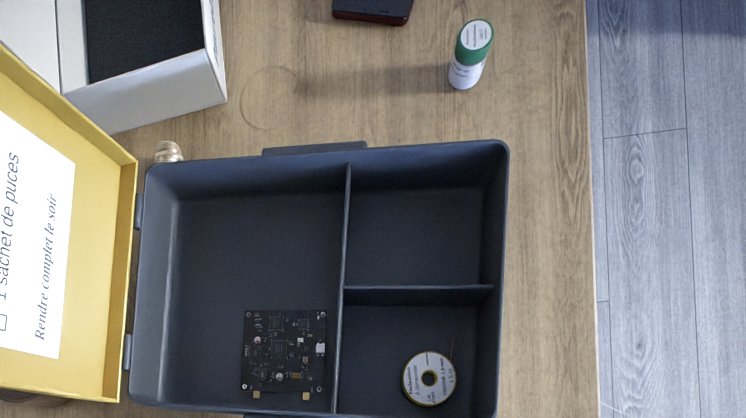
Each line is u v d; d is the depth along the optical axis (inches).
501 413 14.46
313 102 16.46
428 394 14.43
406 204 15.35
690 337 43.33
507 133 14.88
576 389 14.01
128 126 17.93
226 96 17.17
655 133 44.94
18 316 12.23
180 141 17.60
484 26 13.71
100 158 14.54
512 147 14.82
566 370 14.10
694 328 43.30
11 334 12.07
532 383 14.30
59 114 12.93
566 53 14.60
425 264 15.10
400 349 15.13
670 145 44.58
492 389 12.51
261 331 16.21
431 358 14.47
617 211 45.33
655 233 44.47
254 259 16.48
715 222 43.37
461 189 14.91
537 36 14.83
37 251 12.65
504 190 12.55
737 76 43.61
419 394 14.50
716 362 42.75
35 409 18.45
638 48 45.69
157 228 16.10
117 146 14.22
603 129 46.02
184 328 16.97
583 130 14.36
